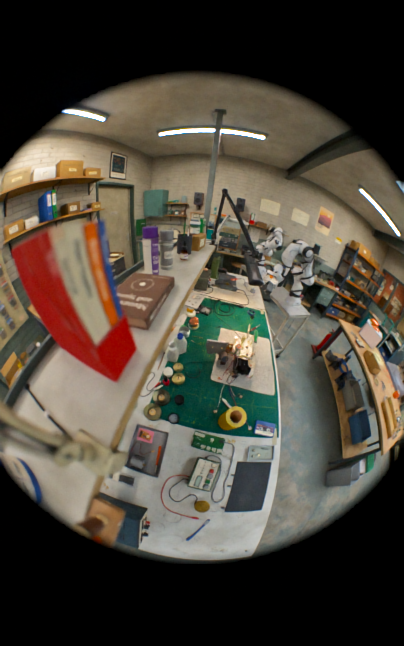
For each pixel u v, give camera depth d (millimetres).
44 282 81
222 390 597
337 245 1991
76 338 125
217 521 140
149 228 353
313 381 1471
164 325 299
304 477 542
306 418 1091
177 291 407
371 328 927
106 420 142
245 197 2111
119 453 122
